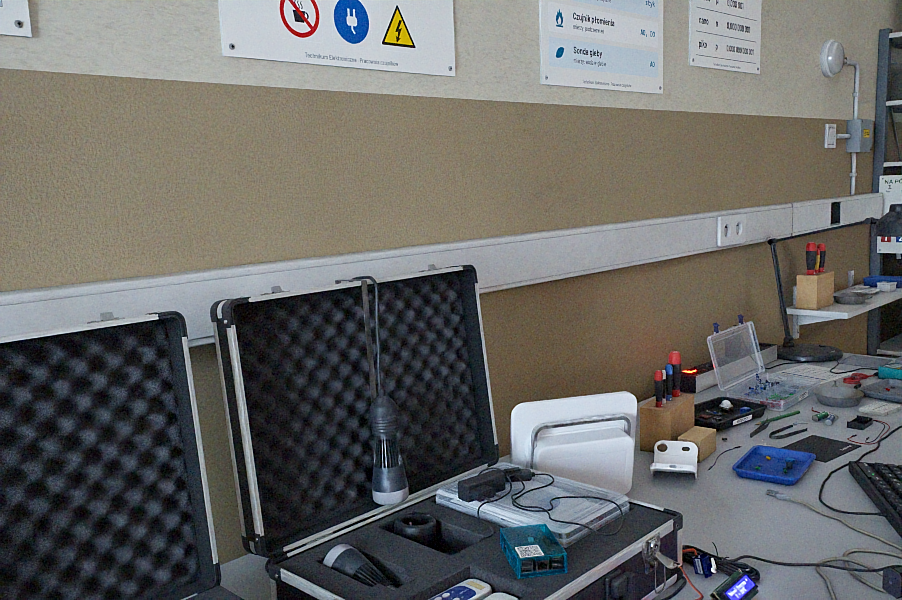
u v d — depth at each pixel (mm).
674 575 1139
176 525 985
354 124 1444
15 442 877
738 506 1410
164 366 987
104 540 927
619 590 1008
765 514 1375
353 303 1217
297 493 1138
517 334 1804
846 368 2334
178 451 997
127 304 1122
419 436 1305
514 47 1730
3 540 868
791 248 2805
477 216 1686
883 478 1472
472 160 1664
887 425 1818
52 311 1054
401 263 1471
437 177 1597
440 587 995
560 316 1910
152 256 1200
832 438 1743
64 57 1097
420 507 1216
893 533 1292
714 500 1439
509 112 1734
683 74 2224
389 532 1134
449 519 1169
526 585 973
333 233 1428
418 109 1549
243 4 1271
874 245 3325
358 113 1449
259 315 1100
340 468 1197
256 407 1106
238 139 1285
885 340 3536
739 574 1132
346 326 1213
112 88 1143
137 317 930
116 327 948
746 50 2458
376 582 1012
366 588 981
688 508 1408
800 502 1406
